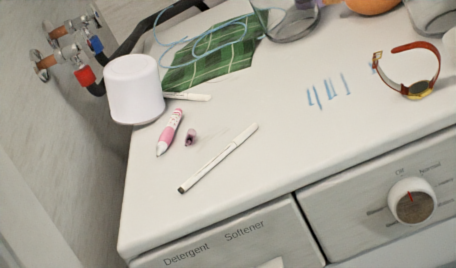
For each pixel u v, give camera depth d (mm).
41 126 1184
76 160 1260
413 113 1006
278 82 1233
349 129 1040
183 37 1561
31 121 1157
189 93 1312
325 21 1341
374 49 1188
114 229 1294
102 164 1363
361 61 1175
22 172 1063
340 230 1042
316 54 1256
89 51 1254
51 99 1264
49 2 1439
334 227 1039
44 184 1113
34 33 1308
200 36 1520
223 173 1085
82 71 1265
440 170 1009
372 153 999
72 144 1271
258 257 1055
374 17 1275
